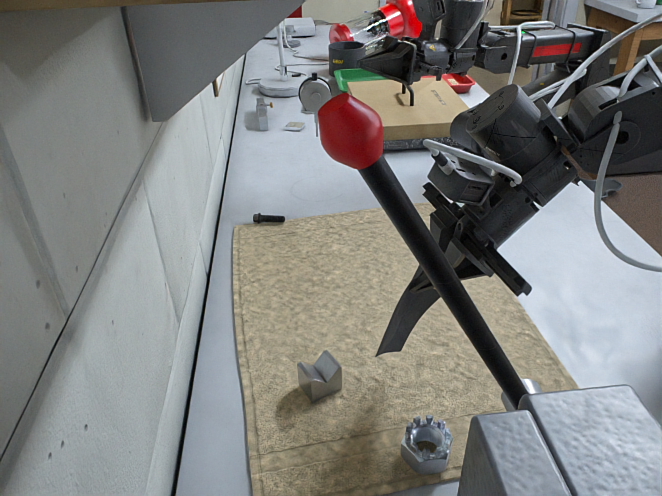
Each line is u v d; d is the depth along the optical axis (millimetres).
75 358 328
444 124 1132
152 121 560
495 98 515
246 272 803
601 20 2776
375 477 518
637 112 464
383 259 823
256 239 878
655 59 3095
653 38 2540
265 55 1881
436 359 646
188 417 588
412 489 511
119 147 447
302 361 648
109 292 395
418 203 966
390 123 1133
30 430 270
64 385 311
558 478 260
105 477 361
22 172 283
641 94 455
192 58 505
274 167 1115
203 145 866
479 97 1455
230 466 536
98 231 386
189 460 543
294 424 572
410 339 676
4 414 249
